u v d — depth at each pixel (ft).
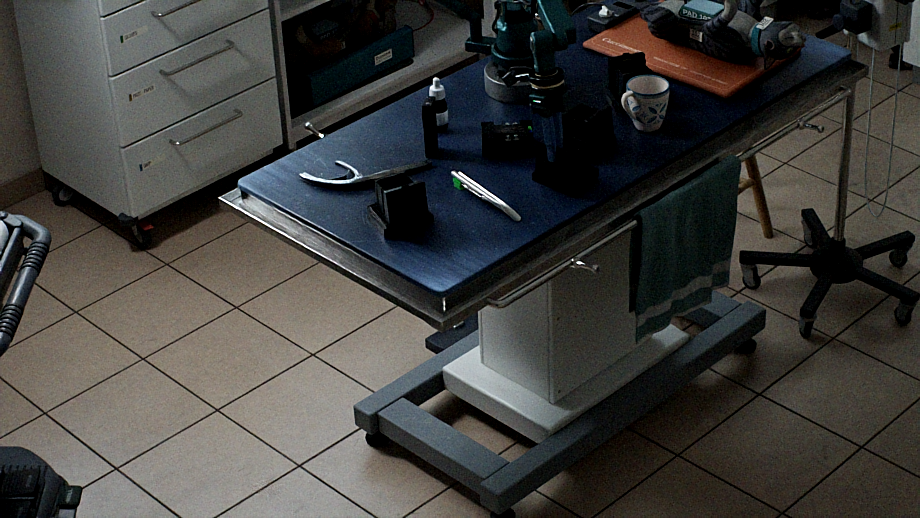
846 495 12.731
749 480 12.934
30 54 15.646
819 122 17.245
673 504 12.763
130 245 15.942
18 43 15.990
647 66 12.914
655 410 13.670
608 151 12.011
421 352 14.424
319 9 17.657
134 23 14.673
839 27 13.342
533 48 11.118
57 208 16.536
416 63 17.746
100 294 15.313
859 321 14.495
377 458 13.347
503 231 11.246
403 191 11.156
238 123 15.961
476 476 12.618
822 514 12.578
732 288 14.977
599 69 12.995
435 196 11.628
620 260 13.036
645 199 11.724
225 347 14.593
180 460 13.413
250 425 13.734
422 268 10.942
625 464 13.160
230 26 15.448
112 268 15.644
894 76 17.988
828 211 15.902
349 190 11.738
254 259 15.660
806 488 12.823
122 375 14.330
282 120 16.696
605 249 12.846
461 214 11.433
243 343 14.629
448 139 12.235
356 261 11.254
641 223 11.547
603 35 13.336
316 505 12.930
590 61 13.105
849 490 12.775
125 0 14.509
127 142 15.121
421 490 13.024
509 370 13.348
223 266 15.589
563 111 11.252
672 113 12.410
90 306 15.167
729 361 14.136
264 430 13.677
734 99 12.546
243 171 16.926
